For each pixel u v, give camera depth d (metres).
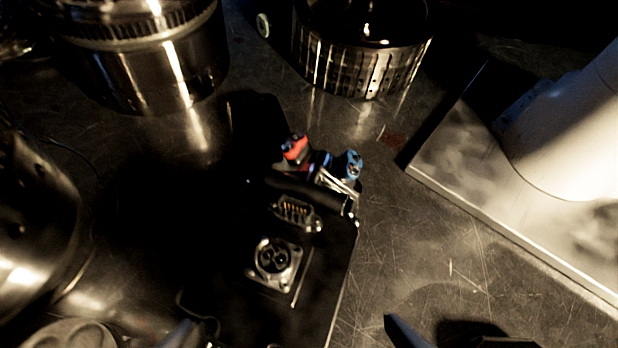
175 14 0.376
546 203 0.412
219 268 0.232
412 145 0.475
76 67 0.420
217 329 0.225
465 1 2.080
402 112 0.511
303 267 0.232
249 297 0.222
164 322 0.328
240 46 0.577
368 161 0.454
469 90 0.522
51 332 0.278
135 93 0.436
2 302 0.283
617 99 0.324
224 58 0.506
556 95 0.389
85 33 0.360
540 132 0.405
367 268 0.371
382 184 0.435
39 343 0.275
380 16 0.528
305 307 0.220
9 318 0.307
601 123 0.344
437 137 0.463
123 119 0.470
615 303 0.359
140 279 0.350
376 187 0.431
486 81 0.537
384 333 0.335
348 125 0.489
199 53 0.438
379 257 0.379
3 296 0.280
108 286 0.344
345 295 0.353
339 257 0.241
